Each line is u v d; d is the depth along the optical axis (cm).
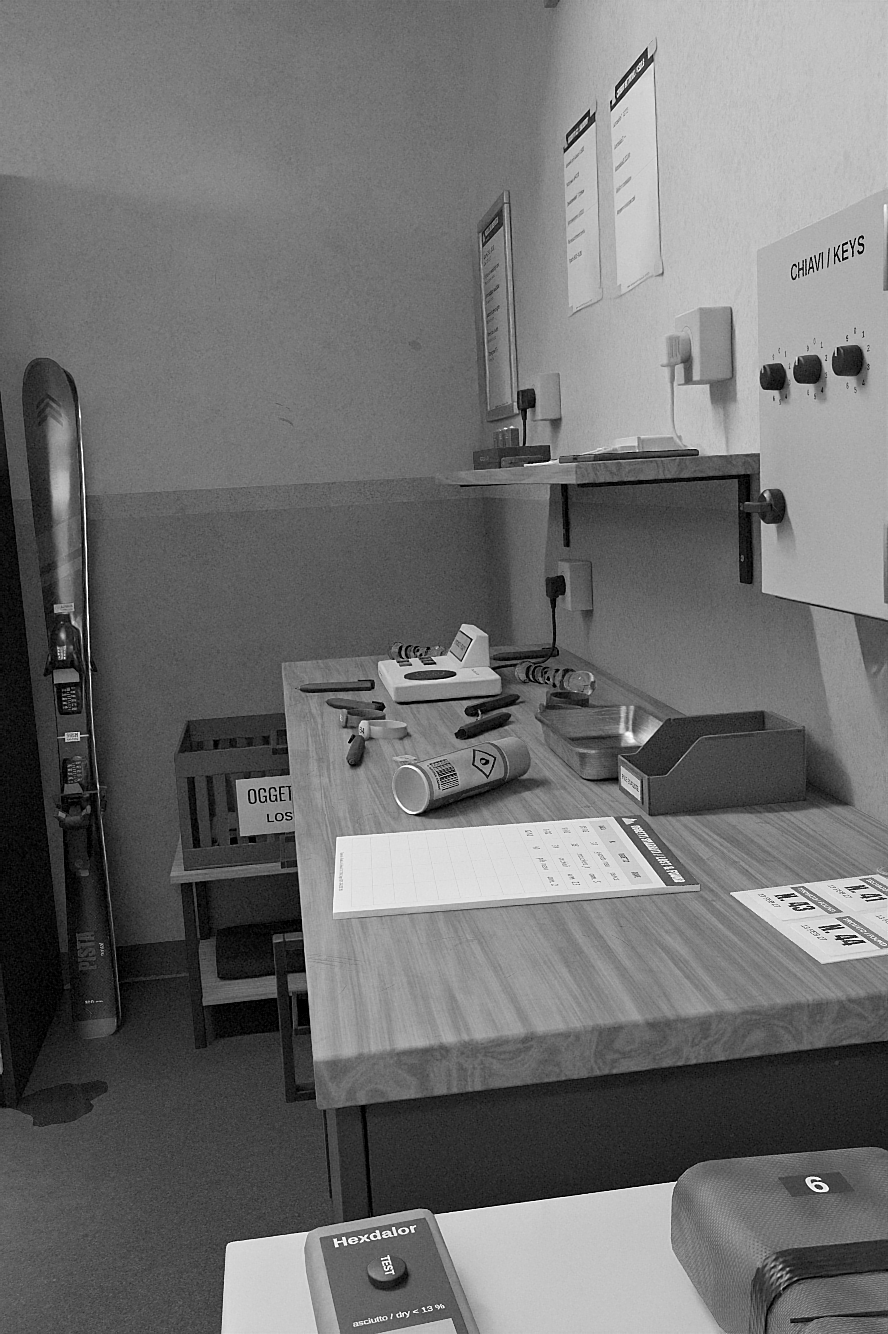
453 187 305.6
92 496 303.6
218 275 300.5
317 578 314.3
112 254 296.4
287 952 291.0
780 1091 80.3
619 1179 79.5
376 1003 81.6
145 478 304.8
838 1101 81.0
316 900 102.4
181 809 273.4
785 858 106.6
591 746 153.0
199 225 298.3
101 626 308.2
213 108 295.1
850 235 95.1
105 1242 210.3
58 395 290.6
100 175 293.5
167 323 300.4
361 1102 75.1
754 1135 80.4
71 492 291.9
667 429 169.5
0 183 290.6
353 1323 52.3
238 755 273.4
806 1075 80.4
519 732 164.1
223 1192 223.3
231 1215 216.1
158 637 310.6
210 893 321.7
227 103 295.4
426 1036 76.4
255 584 312.2
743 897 97.3
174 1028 292.6
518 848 111.6
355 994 83.2
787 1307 48.9
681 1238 56.7
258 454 307.9
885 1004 79.3
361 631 317.8
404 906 98.1
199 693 314.1
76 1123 250.7
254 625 313.7
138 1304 193.7
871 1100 81.3
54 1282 200.3
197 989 279.0
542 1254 60.9
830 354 99.9
